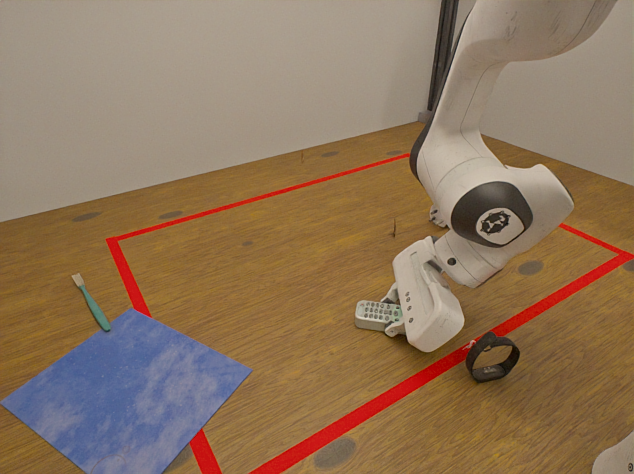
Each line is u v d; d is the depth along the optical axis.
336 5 1.198
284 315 0.726
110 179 1.091
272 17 1.119
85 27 0.918
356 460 0.514
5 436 0.549
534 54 0.386
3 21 0.845
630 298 0.749
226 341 0.678
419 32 1.396
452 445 0.529
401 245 0.897
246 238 0.929
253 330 0.697
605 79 1.089
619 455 0.464
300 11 1.151
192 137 1.153
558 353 0.648
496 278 0.800
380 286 0.786
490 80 0.506
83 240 0.933
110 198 1.098
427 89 1.532
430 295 0.608
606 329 0.688
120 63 0.983
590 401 0.578
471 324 0.701
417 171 0.596
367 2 1.245
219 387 0.603
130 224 0.987
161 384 0.609
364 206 1.041
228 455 0.522
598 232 0.927
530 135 1.305
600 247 0.880
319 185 1.142
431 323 0.573
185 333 0.694
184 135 1.139
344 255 0.870
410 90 1.491
